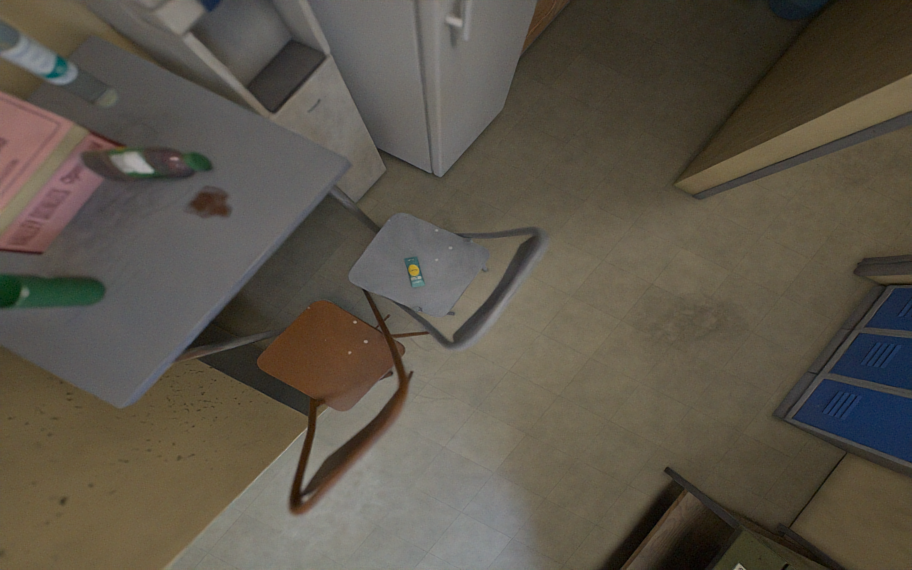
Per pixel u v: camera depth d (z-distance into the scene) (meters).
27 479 0.449
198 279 0.492
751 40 1.280
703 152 1.217
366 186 1.200
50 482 0.459
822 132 0.785
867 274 1.190
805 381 1.173
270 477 1.174
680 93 1.266
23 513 0.412
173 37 0.431
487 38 0.690
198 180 0.502
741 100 1.264
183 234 0.497
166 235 0.497
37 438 0.508
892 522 0.982
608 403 1.190
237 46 0.555
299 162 0.504
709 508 0.972
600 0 1.292
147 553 0.433
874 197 1.238
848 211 1.235
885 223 1.232
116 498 0.480
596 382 1.195
